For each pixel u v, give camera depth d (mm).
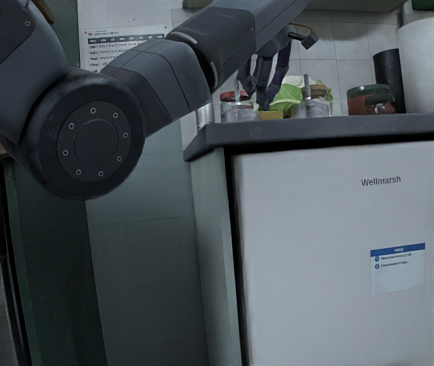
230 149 688
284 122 566
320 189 595
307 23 1191
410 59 724
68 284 818
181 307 1165
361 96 776
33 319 582
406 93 754
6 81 202
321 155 594
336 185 599
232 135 554
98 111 248
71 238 895
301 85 850
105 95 249
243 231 586
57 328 695
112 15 1103
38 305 611
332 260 603
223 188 605
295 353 598
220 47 334
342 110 1219
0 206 577
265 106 654
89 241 1103
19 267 577
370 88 764
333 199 599
